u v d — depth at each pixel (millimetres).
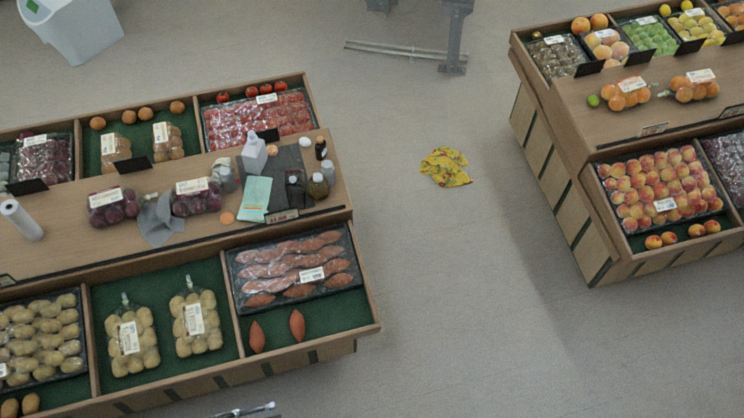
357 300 2865
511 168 4152
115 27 4538
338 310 2841
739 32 3362
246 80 4466
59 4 4122
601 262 3398
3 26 4665
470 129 4301
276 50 4612
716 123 3170
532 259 3830
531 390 3441
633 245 3045
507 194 4053
